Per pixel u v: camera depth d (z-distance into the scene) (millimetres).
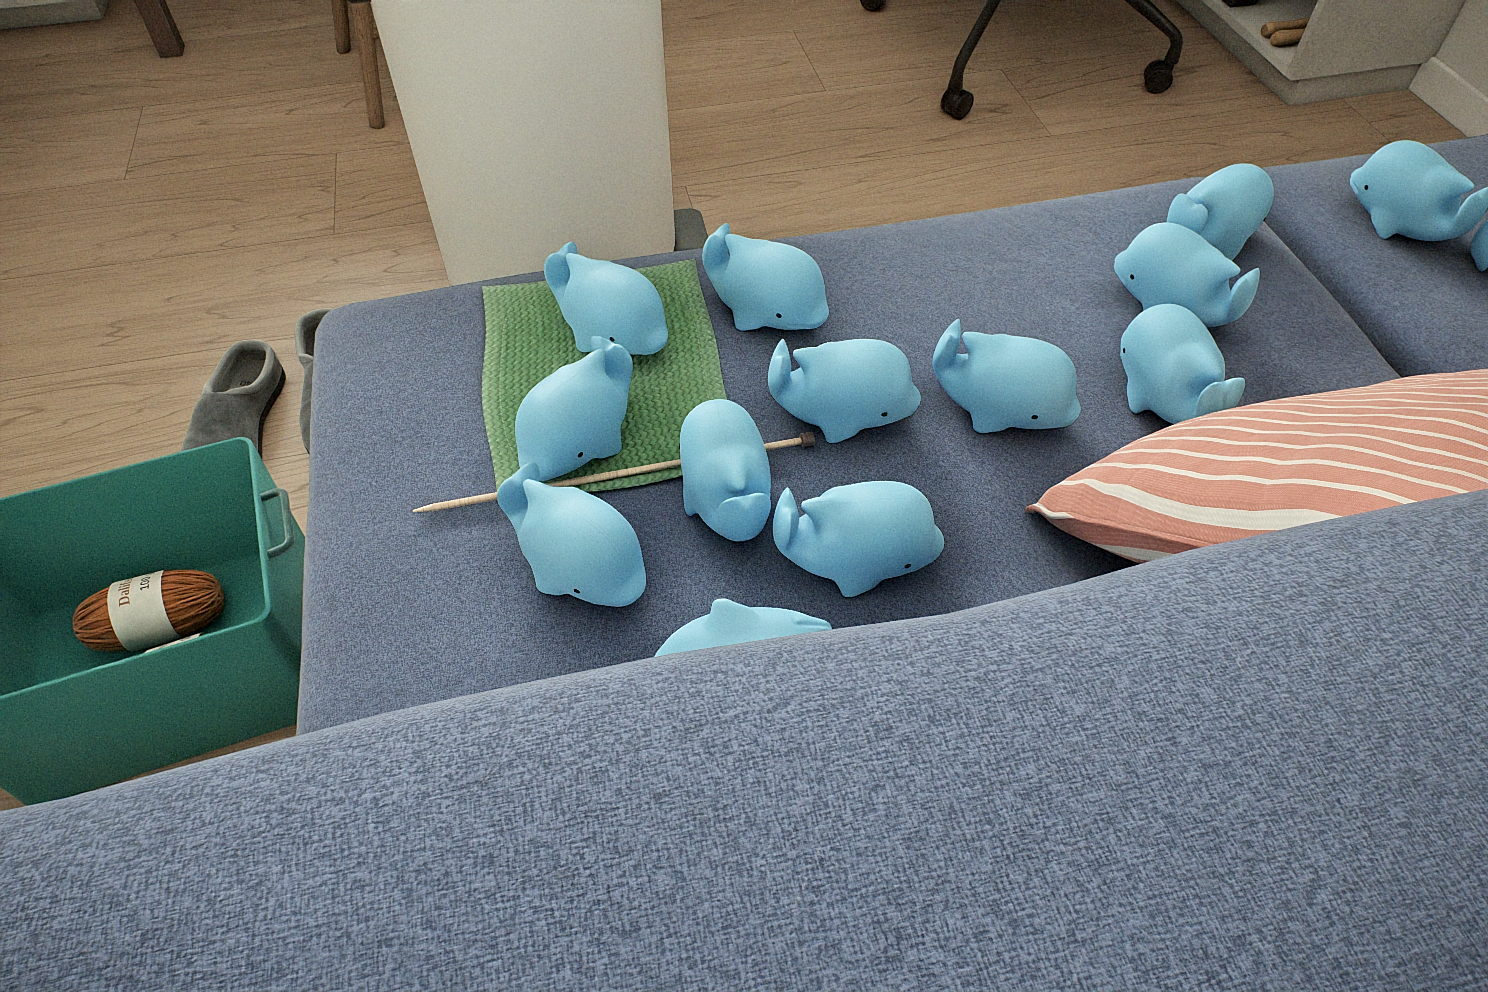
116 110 1928
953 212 1725
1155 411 825
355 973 180
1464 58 1857
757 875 191
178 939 184
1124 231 1001
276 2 2199
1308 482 510
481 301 936
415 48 1145
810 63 2036
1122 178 1787
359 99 1952
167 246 1668
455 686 684
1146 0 1877
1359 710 213
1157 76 1936
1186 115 1915
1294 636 224
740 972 181
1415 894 189
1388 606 229
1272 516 521
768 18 2153
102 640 1137
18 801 1076
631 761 206
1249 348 892
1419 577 235
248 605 1224
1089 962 182
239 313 1564
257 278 1616
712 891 189
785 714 214
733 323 913
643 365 876
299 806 202
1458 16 1854
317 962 182
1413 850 194
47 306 1574
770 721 212
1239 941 184
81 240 1678
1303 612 228
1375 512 263
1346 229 997
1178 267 866
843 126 1892
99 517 1141
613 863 193
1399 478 468
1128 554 672
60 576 1183
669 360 879
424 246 1667
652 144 1319
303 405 1370
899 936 184
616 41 1168
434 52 1134
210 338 1528
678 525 771
